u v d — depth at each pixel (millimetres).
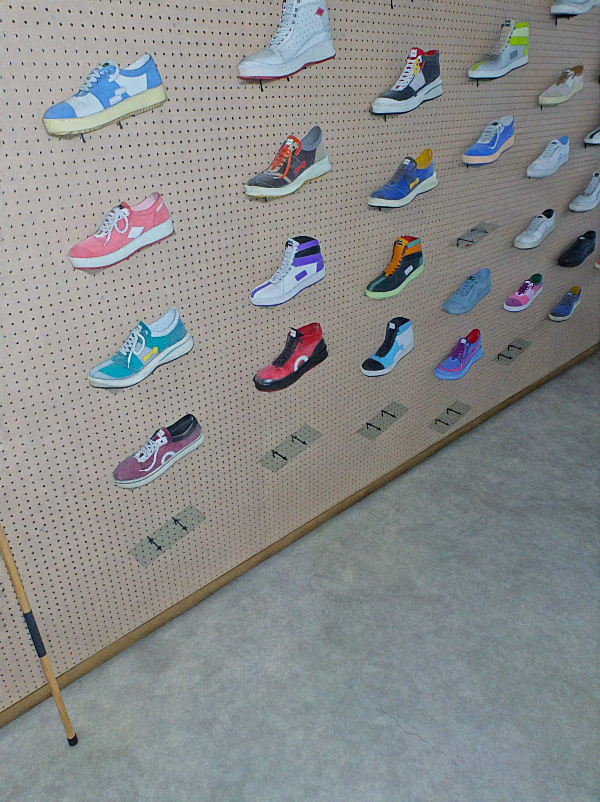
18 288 1449
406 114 2166
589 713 1921
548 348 3831
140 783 1733
